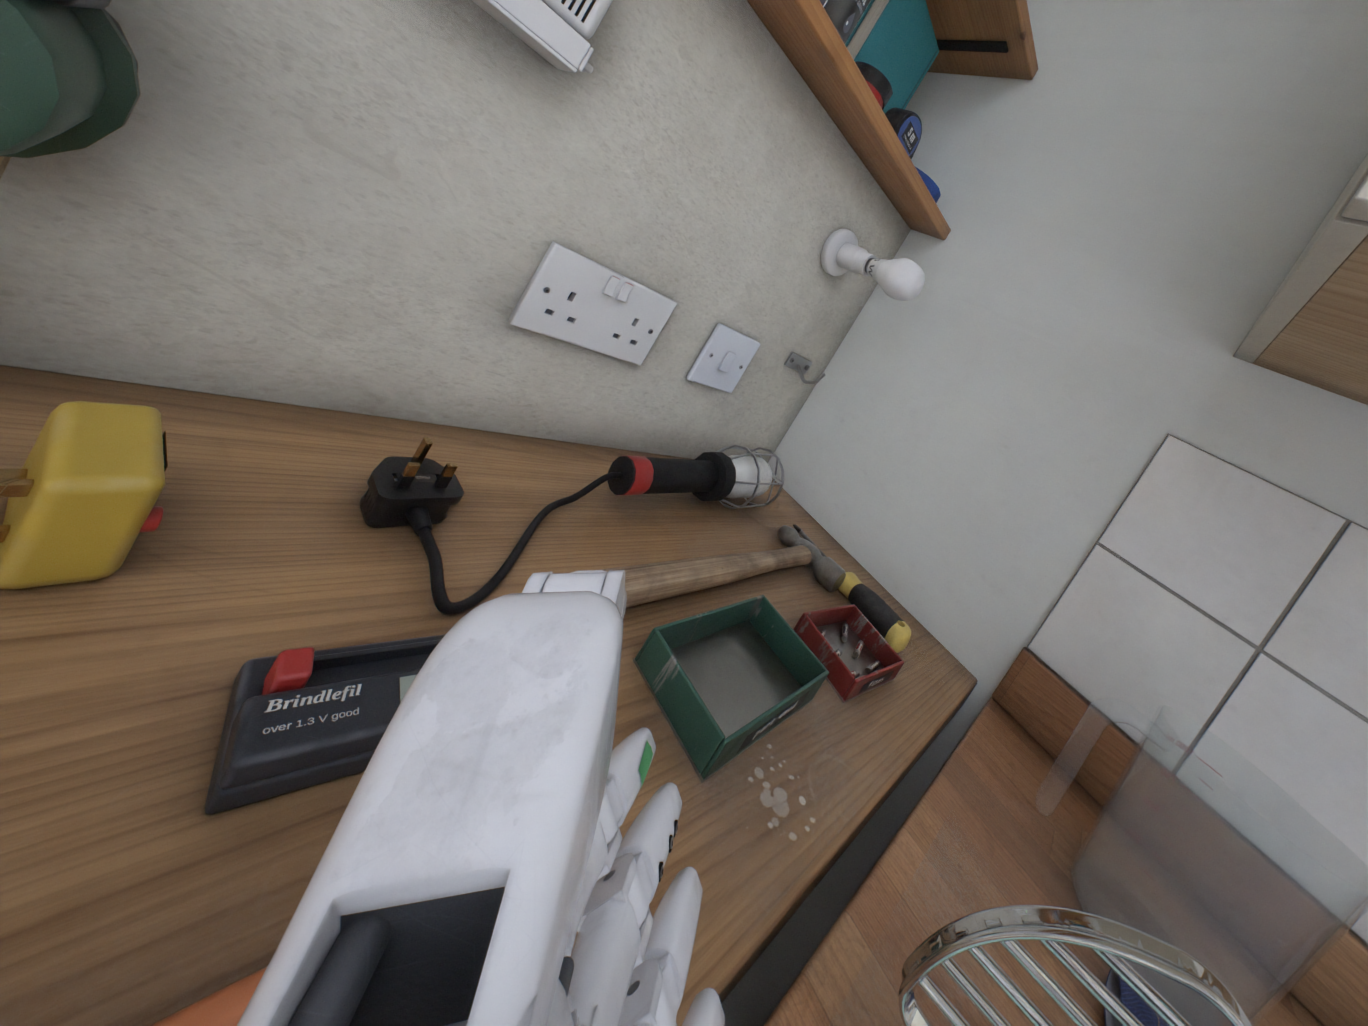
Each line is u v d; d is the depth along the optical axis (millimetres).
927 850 305
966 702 557
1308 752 404
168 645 194
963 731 550
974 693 555
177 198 273
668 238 497
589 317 466
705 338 594
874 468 708
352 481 318
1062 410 591
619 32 384
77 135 201
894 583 643
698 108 456
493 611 51
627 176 439
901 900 266
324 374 354
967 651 572
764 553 498
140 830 151
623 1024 97
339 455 332
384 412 392
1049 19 766
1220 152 577
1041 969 162
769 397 738
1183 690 456
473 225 376
